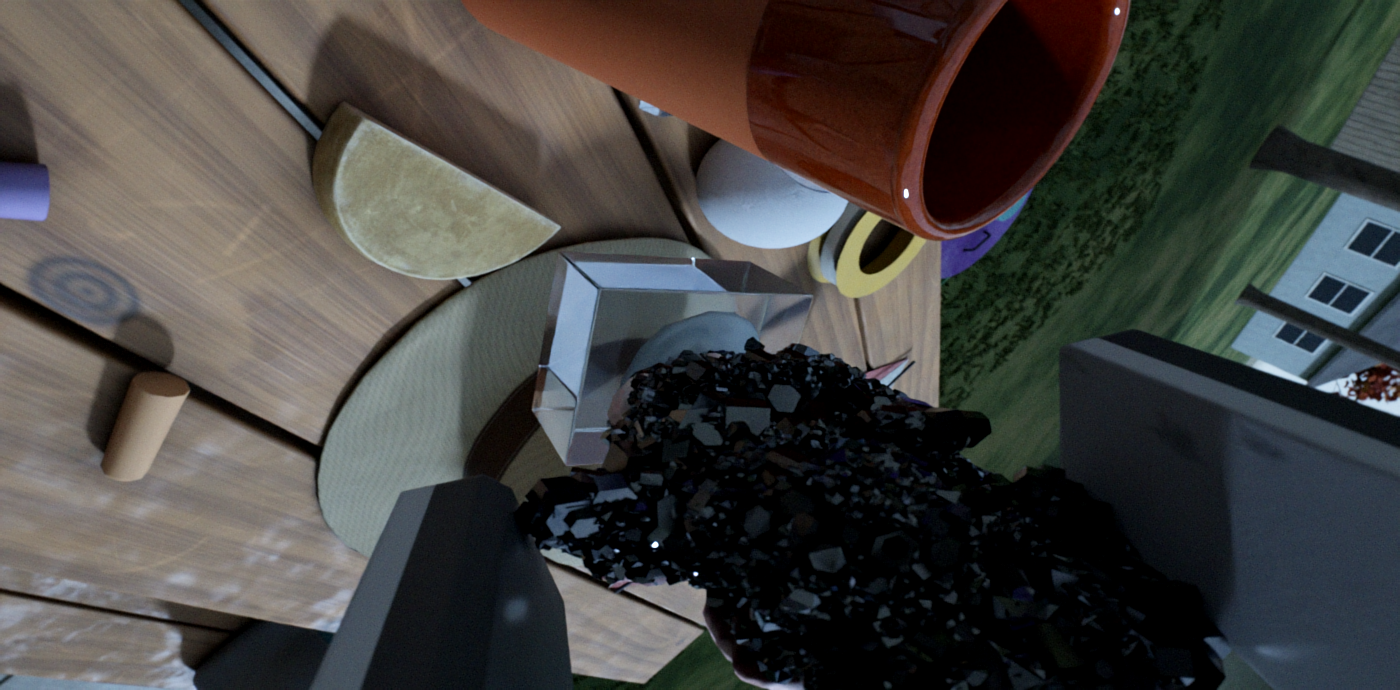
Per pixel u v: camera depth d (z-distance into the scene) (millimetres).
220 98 302
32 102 259
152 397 338
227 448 411
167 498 403
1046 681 51
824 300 780
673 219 544
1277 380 55
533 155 428
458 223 387
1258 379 56
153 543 415
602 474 67
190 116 299
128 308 329
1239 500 53
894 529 55
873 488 58
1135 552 68
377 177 343
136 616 828
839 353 891
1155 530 65
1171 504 62
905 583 55
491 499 63
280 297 378
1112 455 68
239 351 380
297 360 408
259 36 297
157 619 854
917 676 50
